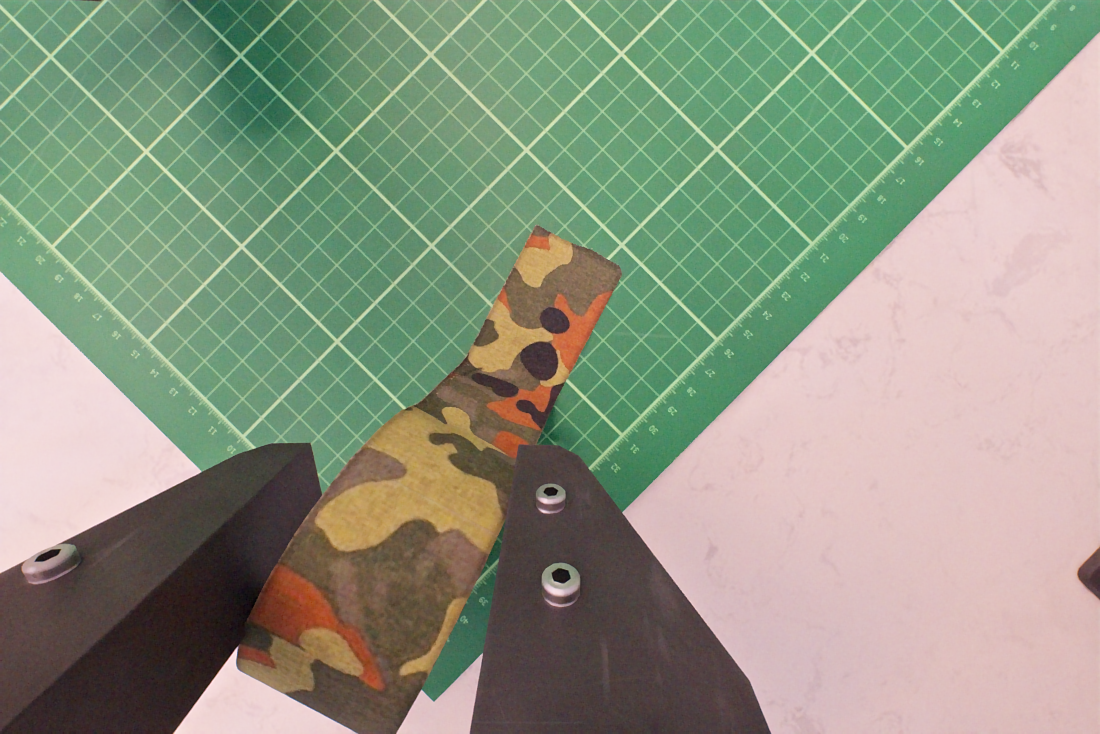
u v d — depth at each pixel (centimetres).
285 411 16.0
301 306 16.0
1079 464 16.3
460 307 16.0
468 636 16.1
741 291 16.0
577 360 16.0
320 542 8.7
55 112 16.0
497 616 6.2
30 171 16.0
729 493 16.3
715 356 16.0
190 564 7.3
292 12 16.0
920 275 16.3
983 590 16.3
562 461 10.1
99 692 5.9
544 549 7.4
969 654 16.3
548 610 6.3
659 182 16.0
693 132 16.0
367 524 9.0
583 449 16.0
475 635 16.1
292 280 16.0
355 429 16.0
